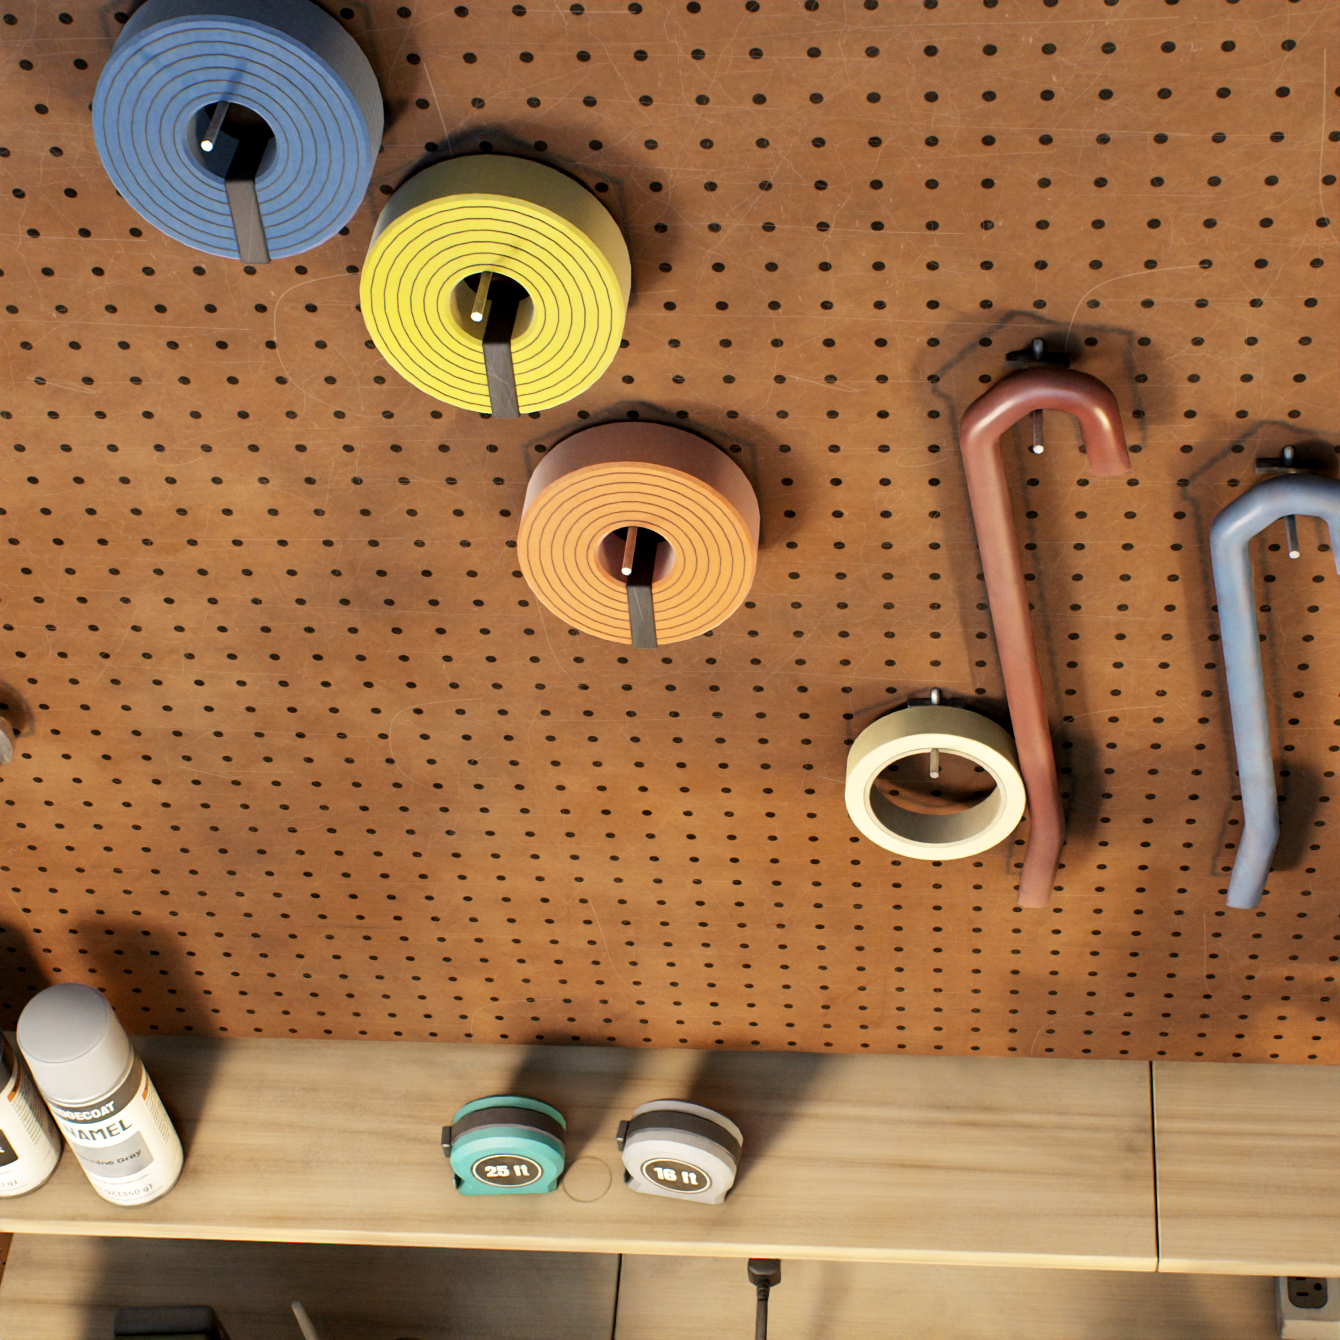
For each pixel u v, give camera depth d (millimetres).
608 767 1595
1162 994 1754
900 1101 1850
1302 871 1627
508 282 1278
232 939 1788
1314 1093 1828
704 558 1360
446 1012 1845
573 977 1794
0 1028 1780
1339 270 1232
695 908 1713
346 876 1714
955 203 1217
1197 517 1376
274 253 1197
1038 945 1718
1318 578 1407
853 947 1737
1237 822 1591
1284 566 1402
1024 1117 1835
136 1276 2119
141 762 1628
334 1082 1896
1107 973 1739
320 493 1413
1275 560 1398
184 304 1307
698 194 1224
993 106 1170
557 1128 1795
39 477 1420
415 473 1395
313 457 1391
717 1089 1868
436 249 1208
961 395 1317
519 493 1401
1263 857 1553
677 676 1518
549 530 1356
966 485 1370
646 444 1333
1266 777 1493
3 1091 1771
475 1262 2103
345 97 1138
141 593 1494
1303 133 1169
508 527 1424
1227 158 1184
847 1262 2077
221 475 1408
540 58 1168
